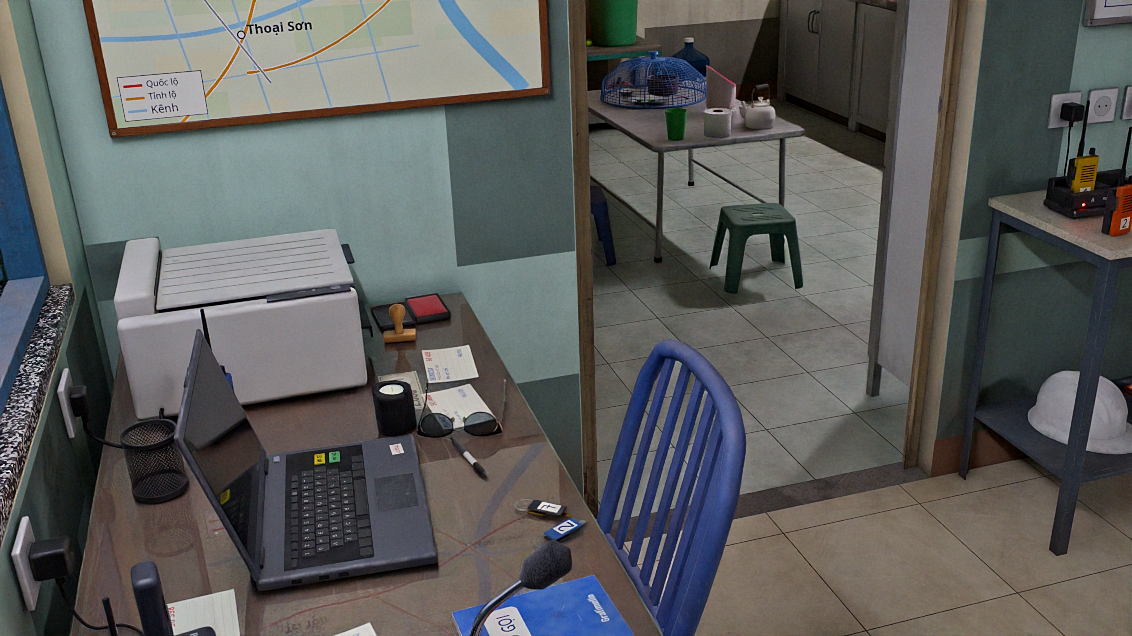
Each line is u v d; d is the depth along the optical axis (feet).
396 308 6.819
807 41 22.512
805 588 8.454
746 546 8.983
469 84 7.208
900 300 10.545
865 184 18.139
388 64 7.005
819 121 22.239
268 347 6.035
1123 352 9.952
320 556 4.722
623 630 4.254
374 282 7.582
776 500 9.598
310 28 6.781
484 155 7.466
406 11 6.912
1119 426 8.870
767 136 14.591
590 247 8.345
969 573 8.552
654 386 11.676
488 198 7.593
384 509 5.042
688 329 13.004
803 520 9.296
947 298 9.183
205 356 5.105
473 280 7.795
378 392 5.777
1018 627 7.951
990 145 8.655
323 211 7.286
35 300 5.851
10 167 5.921
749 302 13.697
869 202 17.246
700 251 15.451
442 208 7.522
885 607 8.212
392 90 7.075
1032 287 9.340
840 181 18.342
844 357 12.166
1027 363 9.656
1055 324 9.578
